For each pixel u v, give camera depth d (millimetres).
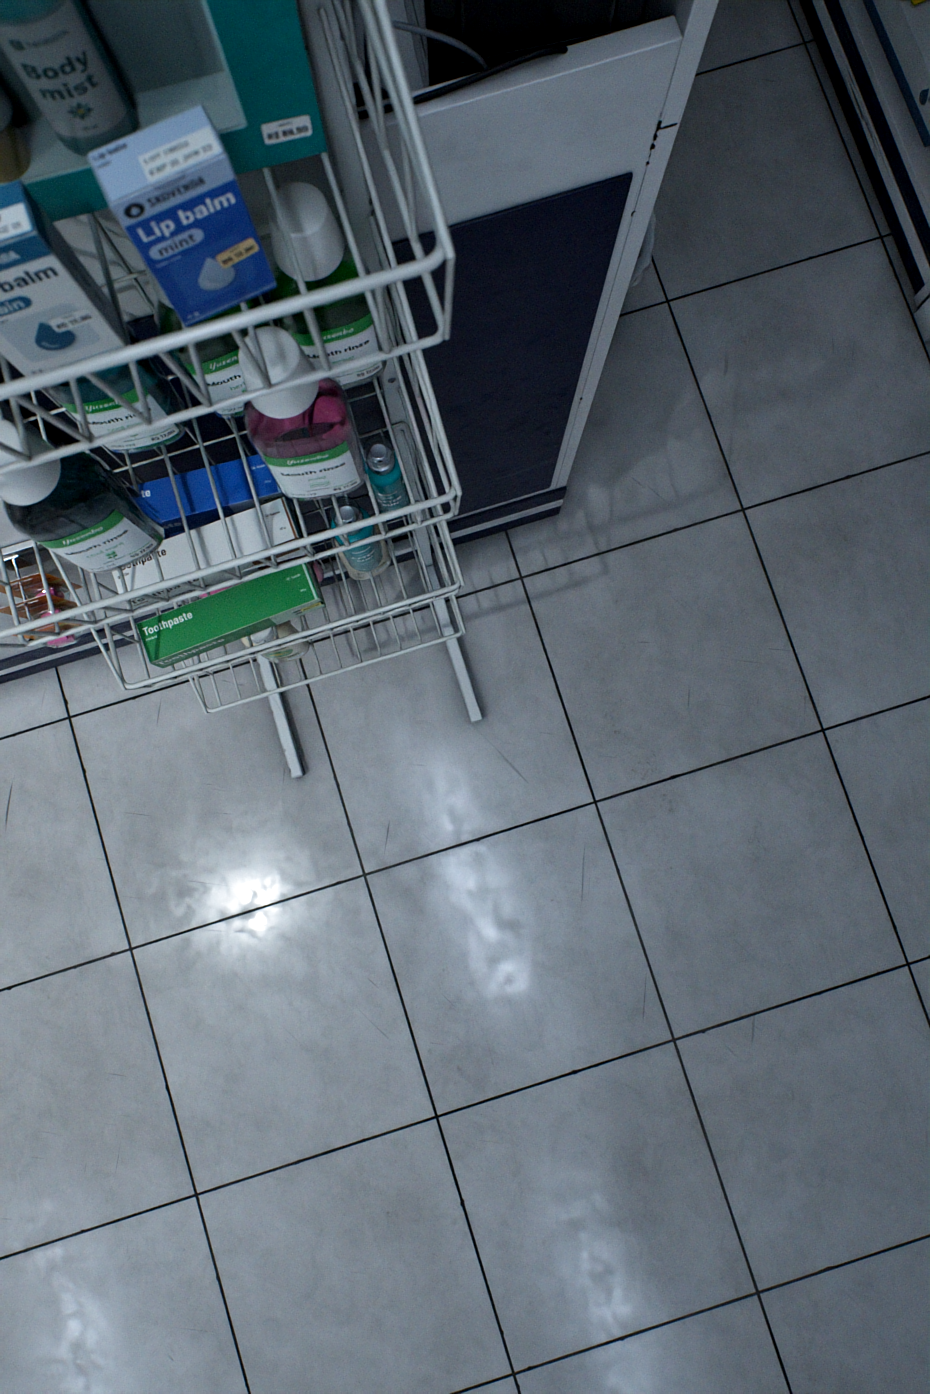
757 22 1684
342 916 1504
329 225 499
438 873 1512
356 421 969
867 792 1523
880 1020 1481
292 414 514
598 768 1530
